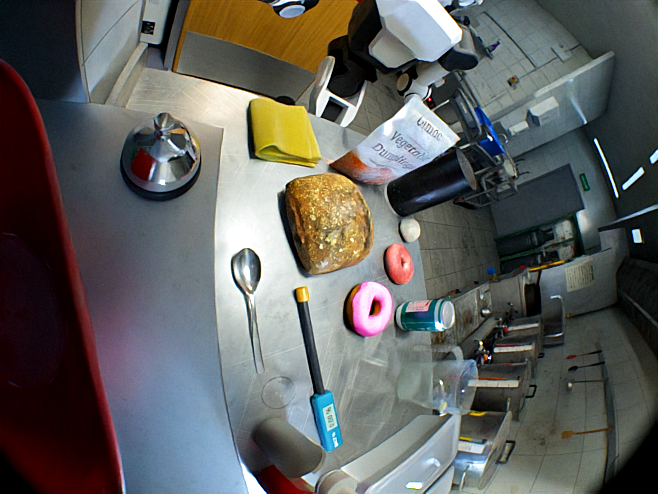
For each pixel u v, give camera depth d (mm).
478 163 2777
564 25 1269
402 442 301
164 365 151
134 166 162
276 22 1041
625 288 927
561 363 891
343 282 407
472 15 2290
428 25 457
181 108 330
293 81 1505
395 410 370
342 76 710
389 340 424
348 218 343
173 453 112
